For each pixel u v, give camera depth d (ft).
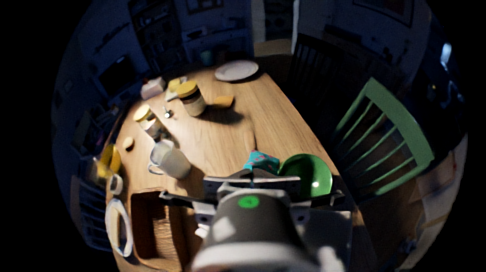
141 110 0.942
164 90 1.775
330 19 4.153
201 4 4.202
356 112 4.542
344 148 3.569
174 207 0.650
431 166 1.963
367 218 2.067
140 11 2.382
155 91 1.664
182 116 1.328
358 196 1.432
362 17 2.782
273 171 0.776
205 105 1.316
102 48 2.362
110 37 2.254
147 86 1.618
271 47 9.590
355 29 3.509
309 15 5.223
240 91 1.539
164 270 0.256
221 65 2.103
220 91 1.570
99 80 3.199
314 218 0.470
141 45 3.831
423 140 0.490
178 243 0.466
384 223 1.741
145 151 1.037
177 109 1.416
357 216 0.606
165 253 0.436
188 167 0.892
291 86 3.190
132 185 0.778
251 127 1.180
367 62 2.949
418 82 4.412
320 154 0.971
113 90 4.419
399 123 0.820
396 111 0.835
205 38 4.731
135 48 4.148
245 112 1.305
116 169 0.731
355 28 3.477
